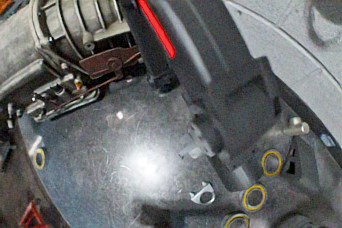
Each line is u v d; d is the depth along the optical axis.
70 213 0.350
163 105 0.443
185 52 0.067
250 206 0.311
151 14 0.076
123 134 0.425
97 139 0.425
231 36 0.067
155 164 0.392
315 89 0.273
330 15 0.117
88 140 0.426
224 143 0.073
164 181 0.376
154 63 0.271
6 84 0.199
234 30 0.066
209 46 0.065
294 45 0.246
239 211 0.321
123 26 0.264
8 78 0.200
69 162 0.407
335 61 0.170
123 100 0.459
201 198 0.353
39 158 0.416
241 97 0.076
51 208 1.109
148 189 0.371
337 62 0.166
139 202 0.360
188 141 0.272
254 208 0.309
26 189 1.178
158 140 0.412
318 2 0.121
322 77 0.230
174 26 0.063
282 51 0.291
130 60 0.338
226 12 0.064
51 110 0.386
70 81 0.318
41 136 0.444
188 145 0.258
